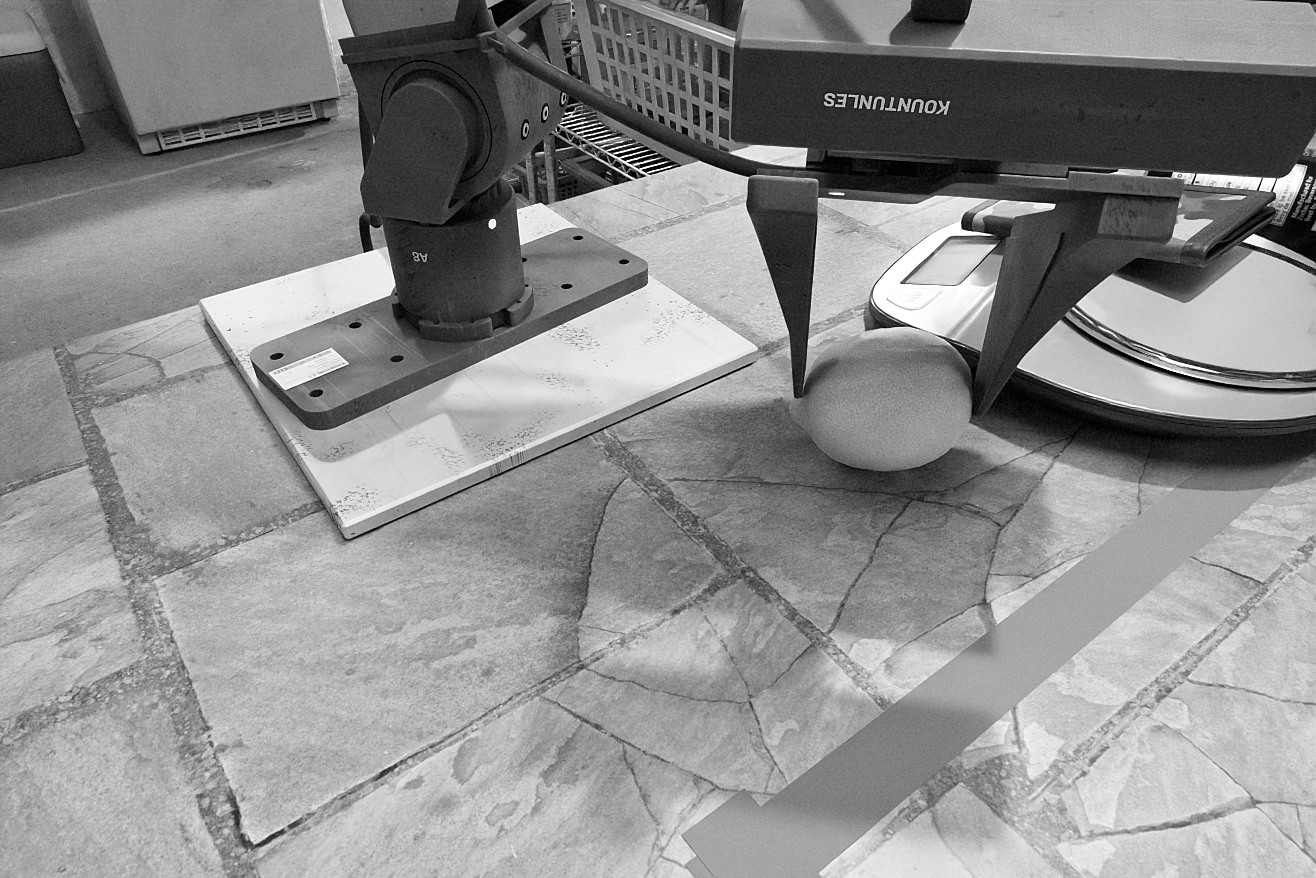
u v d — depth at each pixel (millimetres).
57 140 2822
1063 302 287
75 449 381
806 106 196
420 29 322
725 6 1828
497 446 368
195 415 400
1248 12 187
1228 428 348
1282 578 323
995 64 182
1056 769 263
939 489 361
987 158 199
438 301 403
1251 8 188
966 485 363
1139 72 178
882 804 255
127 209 2551
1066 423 396
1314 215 484
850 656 296
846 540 338
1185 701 282
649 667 292
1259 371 363
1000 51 181
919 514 349
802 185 250
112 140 2983
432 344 411
